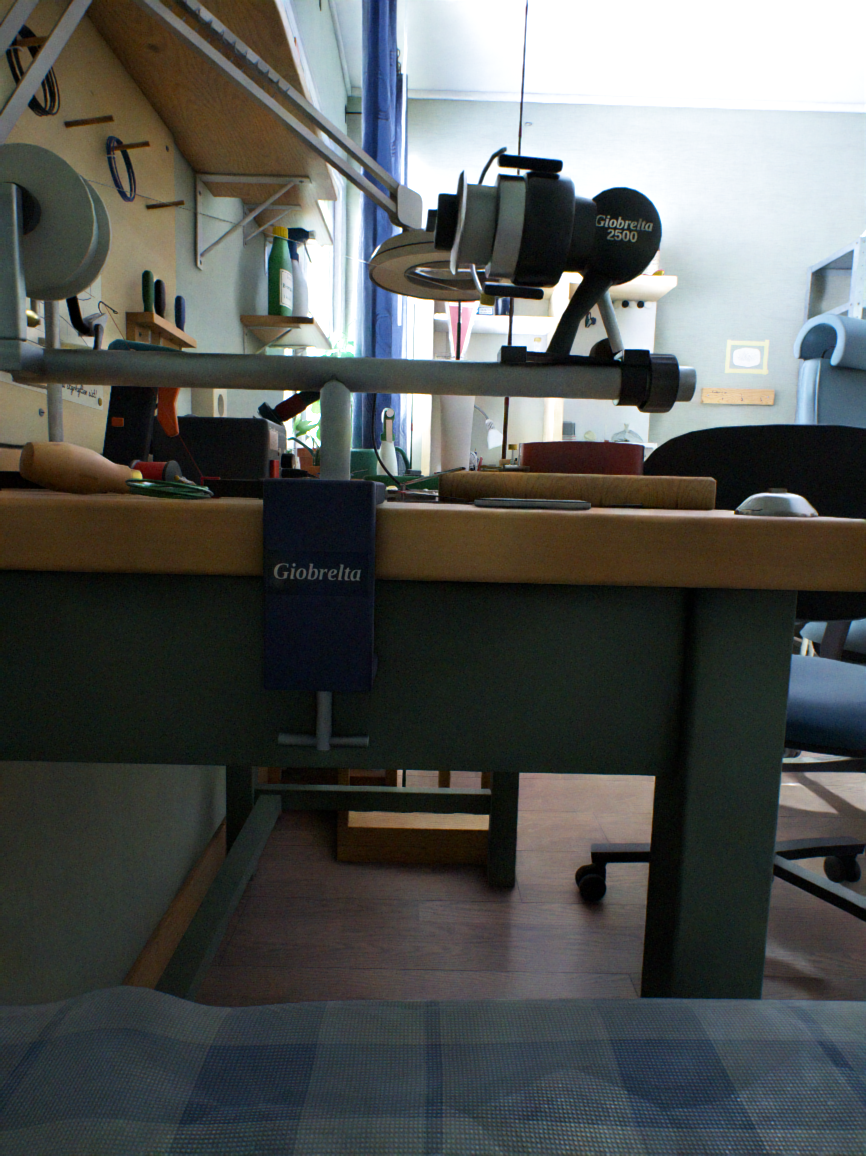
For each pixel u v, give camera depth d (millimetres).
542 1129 234
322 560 323
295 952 1167
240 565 335
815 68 2941
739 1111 244
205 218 1254
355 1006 297
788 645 362
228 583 368
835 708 1057
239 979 1100
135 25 810
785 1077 258
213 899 1004
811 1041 275
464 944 1199
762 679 364
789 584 338
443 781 1511
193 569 336
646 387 360
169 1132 232
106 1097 243
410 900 1324
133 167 921
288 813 1663
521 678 375
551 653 374
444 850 1453
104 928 921
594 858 1336
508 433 3336
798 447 965
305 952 1168
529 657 374
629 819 1679
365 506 320
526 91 3166
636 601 371
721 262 3283
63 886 812
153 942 1065
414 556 335
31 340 695
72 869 832
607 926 1260
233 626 371
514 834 1364
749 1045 273
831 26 2678
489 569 336
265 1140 228
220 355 362
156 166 997
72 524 332
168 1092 248
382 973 1122
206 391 1202
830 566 337
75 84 768
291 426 2287
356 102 3191
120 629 371
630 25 2703
